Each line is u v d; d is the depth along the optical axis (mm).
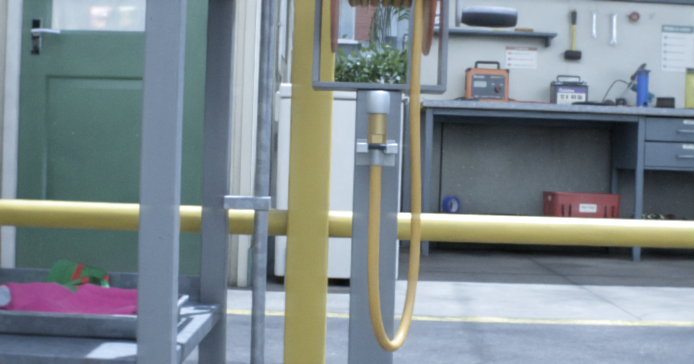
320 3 1325
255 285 1549
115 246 4126
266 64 1540
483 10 1344
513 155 6445
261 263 1548
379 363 1337
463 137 6440
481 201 6451
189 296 1593
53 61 4105
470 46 6396
